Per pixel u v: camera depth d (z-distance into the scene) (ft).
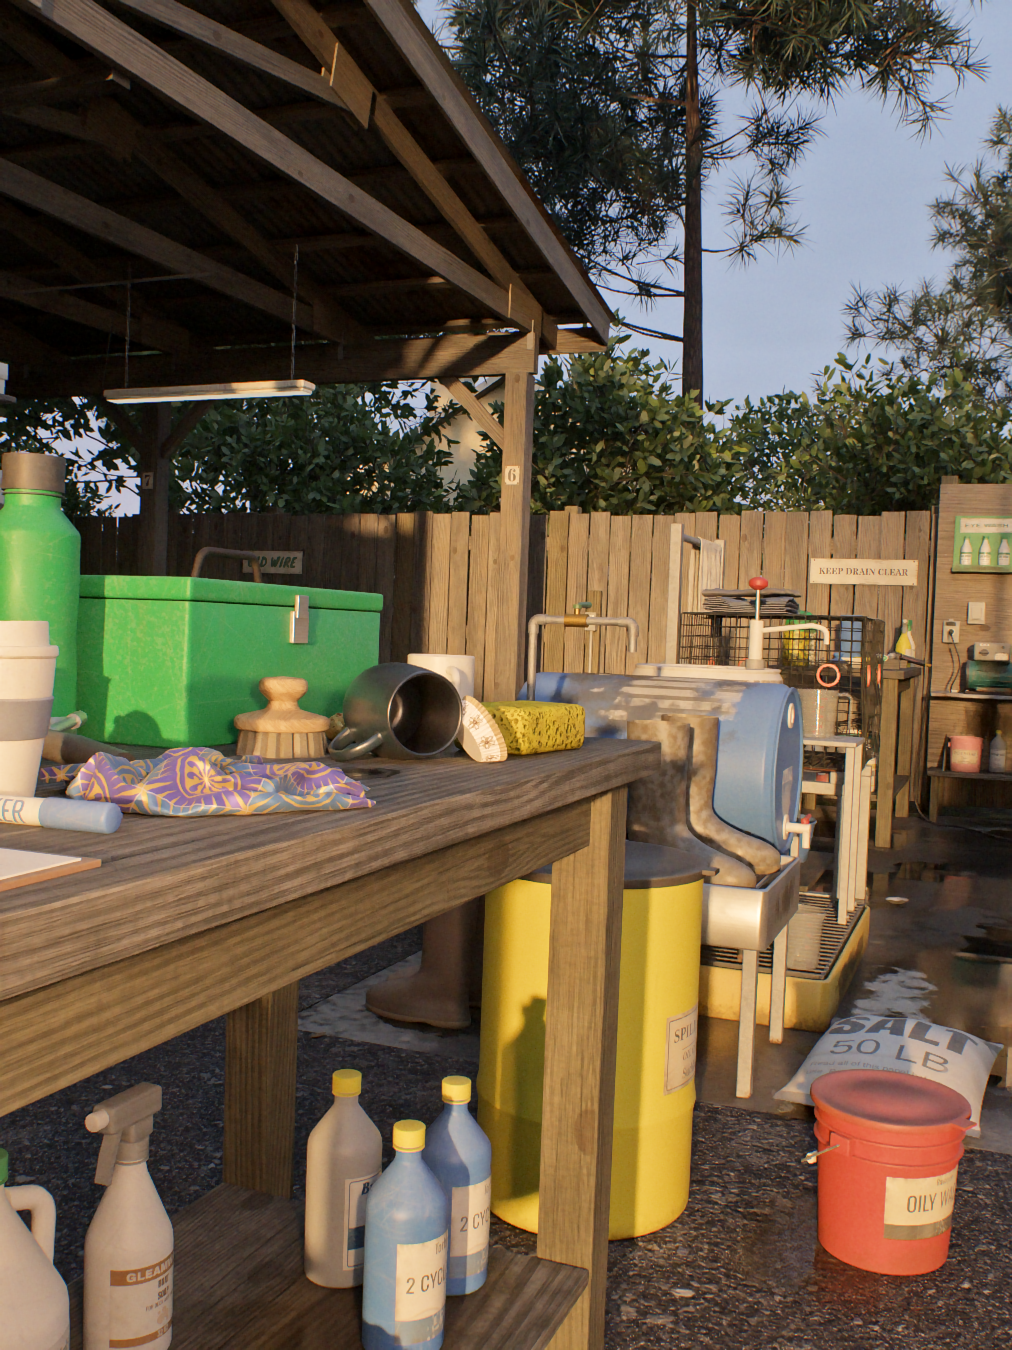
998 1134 8.046
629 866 6.683
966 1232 6.668
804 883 13.604
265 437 37.859
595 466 32.956
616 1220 6.406
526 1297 4.535
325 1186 4.523
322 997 10.527
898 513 23.840
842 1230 6.297
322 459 35.167
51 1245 3.585
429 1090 8.492
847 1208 6.269
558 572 26.474
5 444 58.673
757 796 10.260
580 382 32.111
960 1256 6.399
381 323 26.678
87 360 30.146
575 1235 4.781
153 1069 8.673
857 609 24.162
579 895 4.751
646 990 6.405
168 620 3.994
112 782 2.627
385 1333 4.067
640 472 31.470
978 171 75.491
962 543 22.933
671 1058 6.524
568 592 26.394
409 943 12.450
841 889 11.954
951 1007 10.880
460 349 24.730
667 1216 6.578
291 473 39.788
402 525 27.850
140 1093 4.080
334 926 2.929
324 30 16.658
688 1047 6.659
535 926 6.438
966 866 17.973
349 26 16.974
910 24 47.906
